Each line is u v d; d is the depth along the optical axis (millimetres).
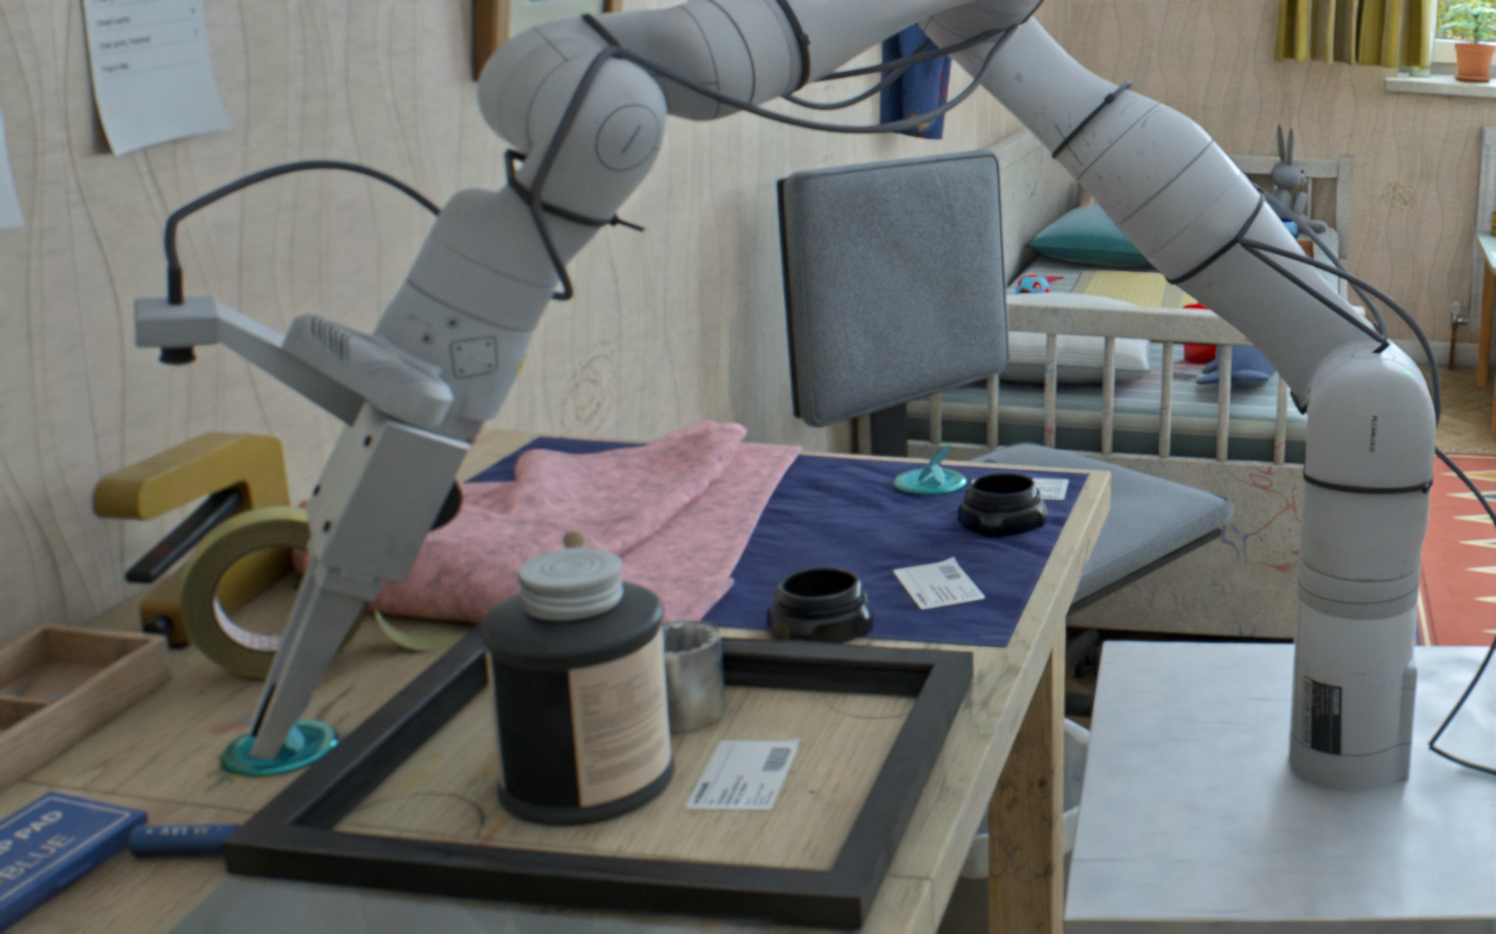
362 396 723
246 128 1000
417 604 899
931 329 2184
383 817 703
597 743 715
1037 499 1149
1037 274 3517
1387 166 4476
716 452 1199
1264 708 1212
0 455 792
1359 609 1068
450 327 726
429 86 1227
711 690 824
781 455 1253
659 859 667
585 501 1088
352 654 859
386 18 1159
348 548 712
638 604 747
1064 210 4175
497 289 735
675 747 798
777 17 840
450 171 1268
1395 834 1044
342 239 1119
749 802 753
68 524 846
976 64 1016
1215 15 4374
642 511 1063
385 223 1175
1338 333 1104
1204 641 2632
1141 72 4401
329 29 1086
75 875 612
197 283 958
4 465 795
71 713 723
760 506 1138
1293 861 1004
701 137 1812
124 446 894
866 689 876
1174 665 1276
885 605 996
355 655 858
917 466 1265
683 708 813
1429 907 962
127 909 606
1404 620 1088
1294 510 2531
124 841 646
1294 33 4321
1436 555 3079
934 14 927
